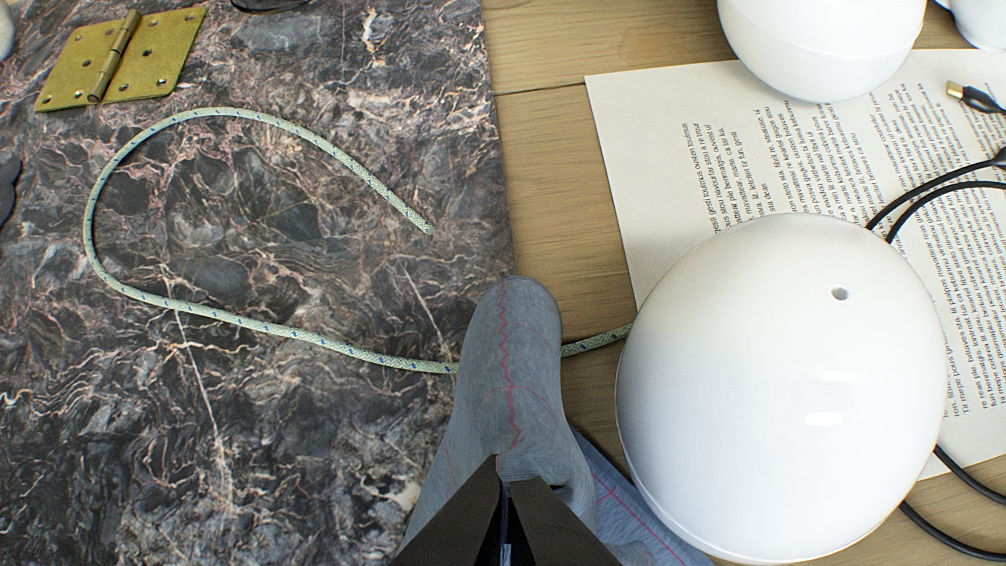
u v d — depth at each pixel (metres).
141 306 0.316
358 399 0.285
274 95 0.369
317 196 0.334
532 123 0.347
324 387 0.289
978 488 0.241
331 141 0.349
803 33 0.281
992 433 0.252
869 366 0.158
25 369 0.306
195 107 0.372
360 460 0.274
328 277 0.313
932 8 0.367
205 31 0.402
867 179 0.314
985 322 0.275
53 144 0.374
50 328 0.315
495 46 0.374
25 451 0.286
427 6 0.389
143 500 0.272
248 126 0.360
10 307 0.324
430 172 0.334
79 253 0.334
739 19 0.304
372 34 0.383
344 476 0.271
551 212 0.322
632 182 0.324
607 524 0.255
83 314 0.317
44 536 0.267
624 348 0.219
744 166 0.323
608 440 0.272
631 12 0.378
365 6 0.395
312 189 0.337
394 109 0.355
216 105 0.370
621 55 0.363
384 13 0.390
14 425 0.293
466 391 0.182
